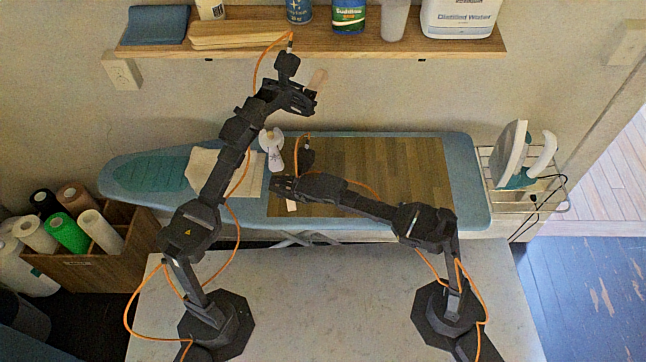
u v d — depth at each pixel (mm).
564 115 1411
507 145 1150
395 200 1232
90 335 1877
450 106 1383
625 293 1971
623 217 2210
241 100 1372
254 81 906
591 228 2174
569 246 2115
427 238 843
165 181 1270
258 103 882
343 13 960
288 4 999
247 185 1264
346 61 1236
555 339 1852
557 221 2199
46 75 1294
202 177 1259
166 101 1379
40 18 1130
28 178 1757
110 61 1187
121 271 1755
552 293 1974
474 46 980
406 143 1359
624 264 2056
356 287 1225
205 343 1074
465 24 959
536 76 1274
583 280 2010
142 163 1316
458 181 1272
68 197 1625
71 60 1245
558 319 1903
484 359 1056
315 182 976
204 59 1236
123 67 1204
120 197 1250
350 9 951
